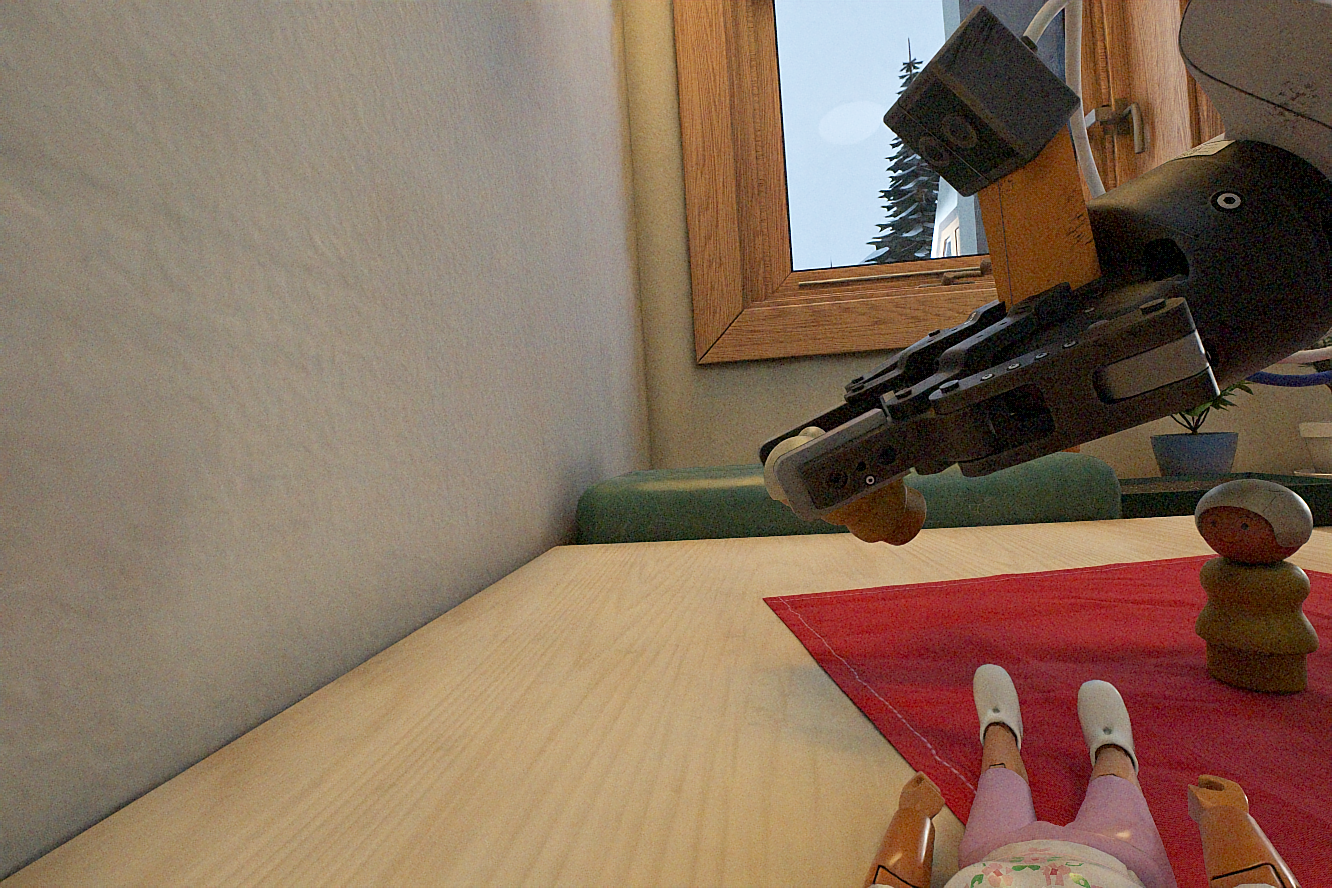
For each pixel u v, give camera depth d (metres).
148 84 0.164
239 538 0.188
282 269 0.213
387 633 0.263
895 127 0.202
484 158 0.404
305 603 0.214
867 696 0.178
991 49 0.164
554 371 0.534
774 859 0.113
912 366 0.211
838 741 0.155
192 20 0.179
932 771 0.137
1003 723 0.137
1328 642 0.189
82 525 0.141
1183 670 0.178
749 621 0.261
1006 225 0.191
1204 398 0.133
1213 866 0.074
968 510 0.467
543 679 0.210
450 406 0.335
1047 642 0.210
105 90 0.152
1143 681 0.172
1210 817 0.082
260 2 0.208
